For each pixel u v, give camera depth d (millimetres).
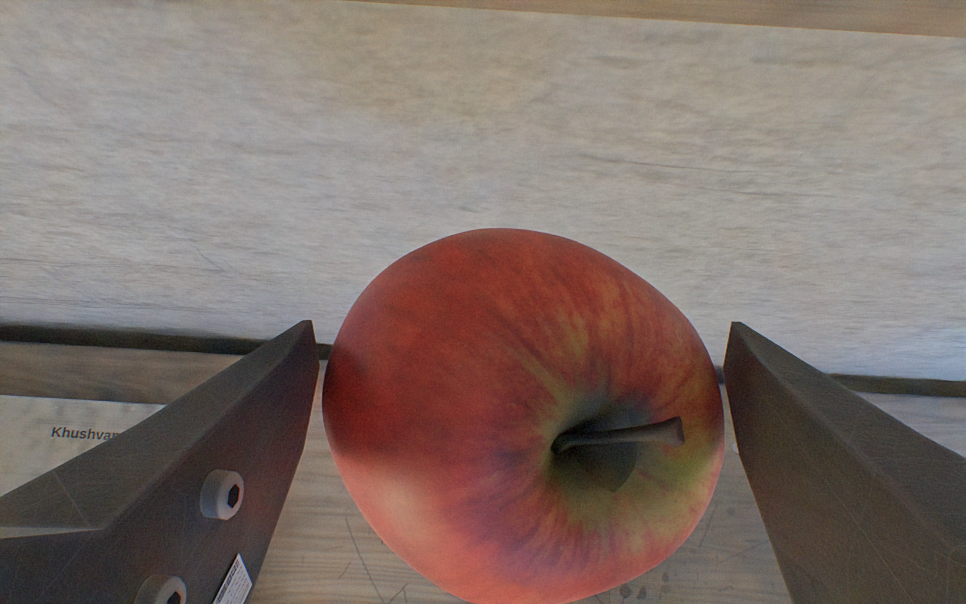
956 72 183
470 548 107
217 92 210
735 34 175
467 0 141
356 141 232
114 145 243
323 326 442
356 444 110
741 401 117
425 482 104
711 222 274
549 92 201
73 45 193
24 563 64
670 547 117
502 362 103
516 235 120
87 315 449
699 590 434
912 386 505
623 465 112
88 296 410
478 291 108
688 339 118
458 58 189
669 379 111
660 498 112
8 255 353
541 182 251
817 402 96
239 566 102
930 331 385
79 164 258
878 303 348
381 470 107
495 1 141
